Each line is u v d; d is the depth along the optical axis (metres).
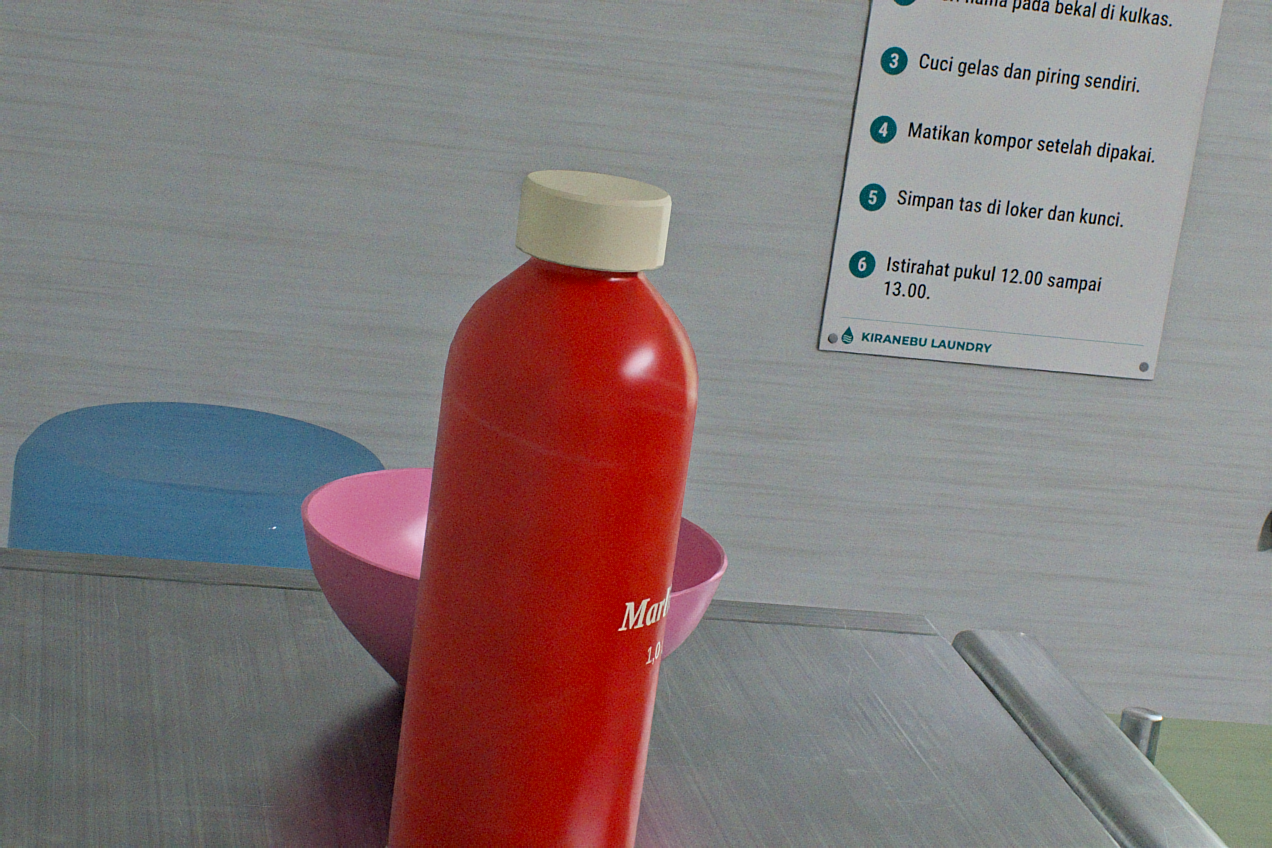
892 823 1.306
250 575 1.518
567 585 1.081
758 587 2.510
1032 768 1.399
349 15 2.318
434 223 2.375
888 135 2.421
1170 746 2.620
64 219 2.320
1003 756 1.410
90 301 2.341
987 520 2.531
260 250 2.355
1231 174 2.488
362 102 2.338
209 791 1.235
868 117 2.413
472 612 1.091
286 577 1.523
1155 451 2.543
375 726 1.334
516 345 1.070
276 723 1.321
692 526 1.425
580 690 1.094
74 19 2.281
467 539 1.088
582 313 1.071
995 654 1.575
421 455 2.424
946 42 2.408
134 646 1.393
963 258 2.461
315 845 1.196
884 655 1.534
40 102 2.293
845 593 2.526
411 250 2.377
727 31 2.376
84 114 2.302
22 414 2.355
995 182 2.448
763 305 2.443
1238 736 2.630
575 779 1.104
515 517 1.076
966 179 2.443
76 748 1.261
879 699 1.465
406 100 2.344
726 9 2.372
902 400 2.488
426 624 1.111
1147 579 2.574
